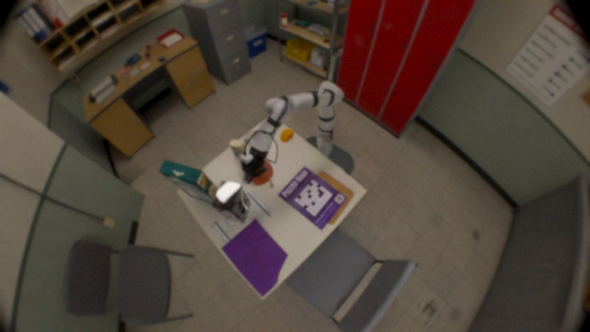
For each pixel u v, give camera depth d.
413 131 2.071
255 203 0.987
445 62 1.104
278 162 1.085
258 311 1.387
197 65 1.924
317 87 2.376
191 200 1.004
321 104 0.868
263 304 1.410
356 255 1.110
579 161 0.806
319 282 1.055
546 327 0.551
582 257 0.555
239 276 1.506
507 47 0.907
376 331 1.278
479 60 1.152
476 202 1.682
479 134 1.561
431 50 1.124
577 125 0.728
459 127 1.712
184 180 0.741
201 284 1.473
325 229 0.928
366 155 1.945
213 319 1.352
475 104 1.423
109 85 1.503
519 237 1.255
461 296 1.317
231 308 1.395
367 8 1.234
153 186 1.863
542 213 1.109
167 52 1.700
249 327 1.331
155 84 2.138
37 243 0.681
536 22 0.639
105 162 1.797
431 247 1.535
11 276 0.488
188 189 0.867
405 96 1.580
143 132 1.942
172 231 1.665
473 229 1.567
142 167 1.968
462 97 1.492
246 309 1.393
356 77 1.850
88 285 0.843
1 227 0.480
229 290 1.457
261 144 0.739
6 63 0.675
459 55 1.264
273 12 2.454
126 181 1.899
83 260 0.855
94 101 1.450
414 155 1.936
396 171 1.863
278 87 2.391
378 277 0.918
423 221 1.640
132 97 2.001
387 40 1.329
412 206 1.706
